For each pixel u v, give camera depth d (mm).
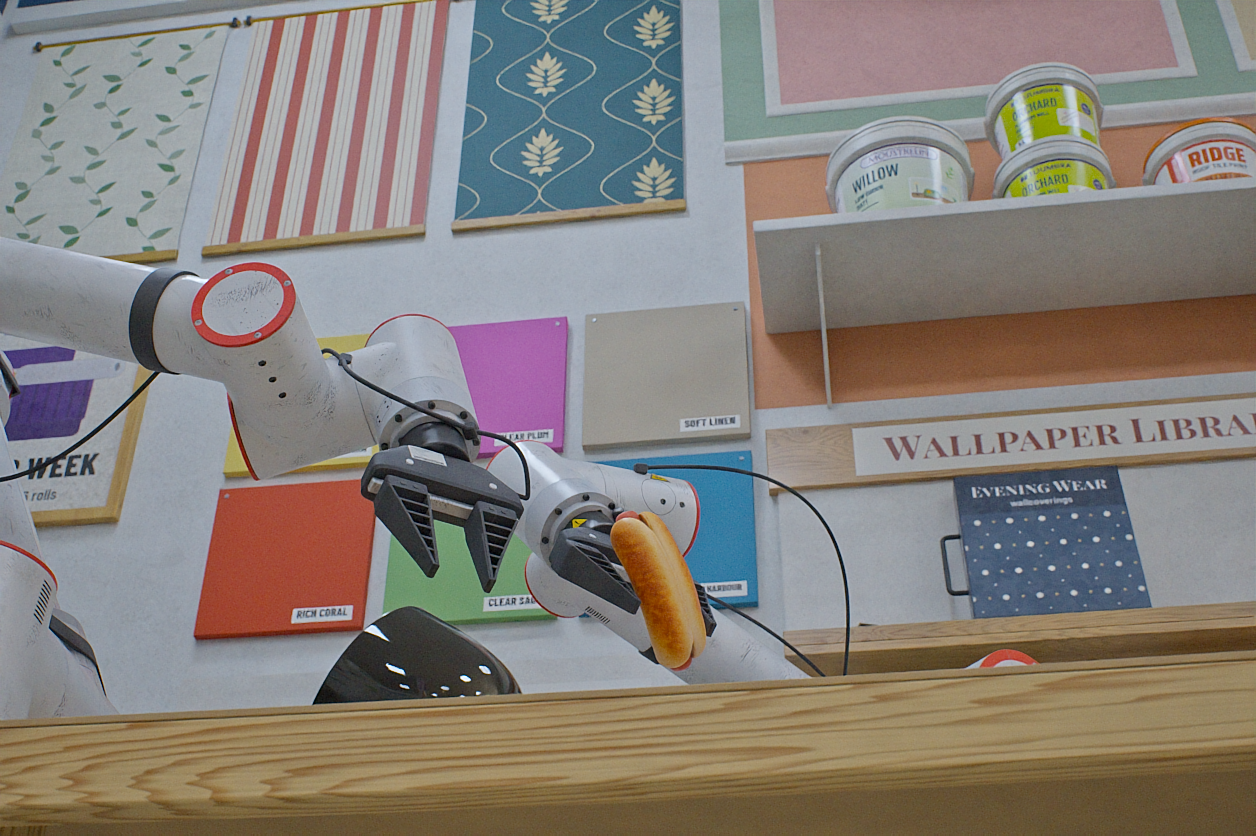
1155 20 3729
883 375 3252
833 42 3846
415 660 847
